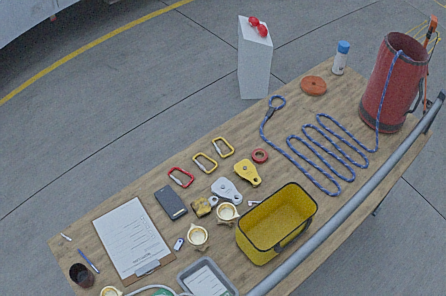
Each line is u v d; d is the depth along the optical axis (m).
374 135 1.588
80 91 2.999
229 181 1.400
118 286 1.155
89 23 3.736
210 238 1.283
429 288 1.898
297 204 1.314
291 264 0.961
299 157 1.507
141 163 2.526
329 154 1.518
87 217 1.320
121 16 3.783
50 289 1.903
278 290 1.161
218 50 3.325
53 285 1.924
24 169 2.472
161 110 2.841
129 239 1.267
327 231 1.022
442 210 2.268
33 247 2.076
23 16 2.669
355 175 1.440
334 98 1.730
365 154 1.519
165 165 1.478
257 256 1.125
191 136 2.679
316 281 2.006
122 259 1.217
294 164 1.485
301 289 1.978
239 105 2.877
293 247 1.261
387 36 1.340
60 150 2.591
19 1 2.506
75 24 3.753
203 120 2.776
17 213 2.228
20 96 3.001
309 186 1.420
